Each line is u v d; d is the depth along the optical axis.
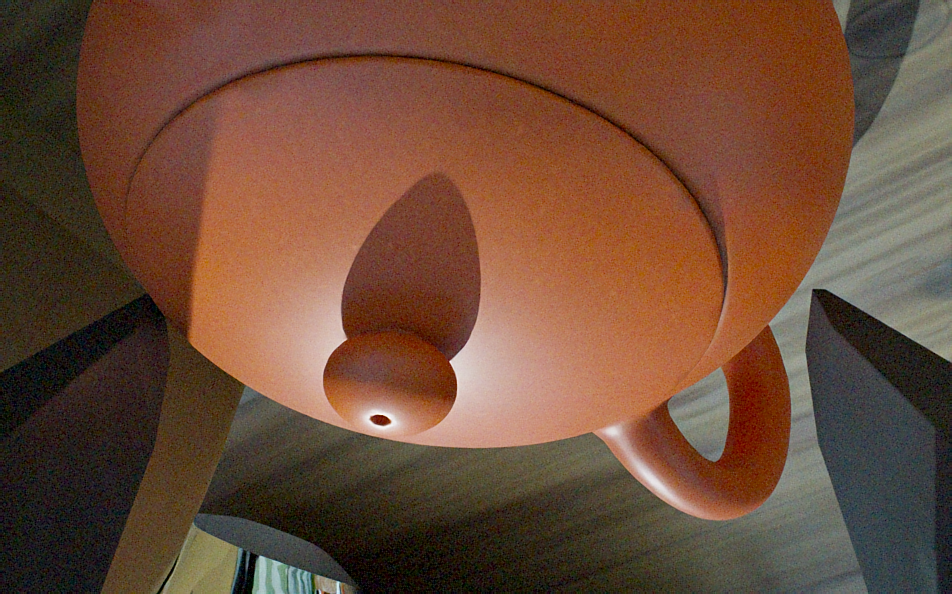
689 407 0.296
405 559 0.346
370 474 0.325
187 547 0.311
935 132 0.240
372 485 0.328
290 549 0.335
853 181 0.250
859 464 0.190
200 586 0.309
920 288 0.265
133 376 0.198
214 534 0.325
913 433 0.171
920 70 0.232
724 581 0.336
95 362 0.186
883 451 0.181
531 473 0.317
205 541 0.309
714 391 0.291
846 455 0.194
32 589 0.173
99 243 0.272
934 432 0.164
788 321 0.275
